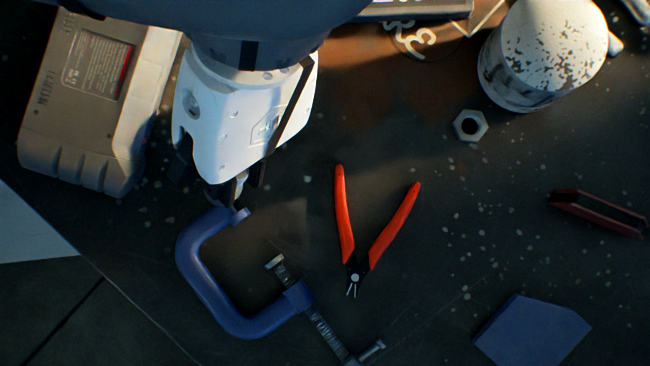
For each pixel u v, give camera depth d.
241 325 0.728
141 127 0.723
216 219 0.727
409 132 0.741
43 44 0.752
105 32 0.709
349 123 0.742
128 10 0.316
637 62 0.735
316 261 0.742
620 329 0.733
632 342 0.733
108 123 0.708
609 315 0.733
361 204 0.741
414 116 0.740
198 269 0.730
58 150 0.711
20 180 0.751
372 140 0.742
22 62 0.752
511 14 0.620
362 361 0.740
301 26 0.335
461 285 0.738
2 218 1.609
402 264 0.740
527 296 0.733
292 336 0.742
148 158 0.748
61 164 0.710
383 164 0.741
